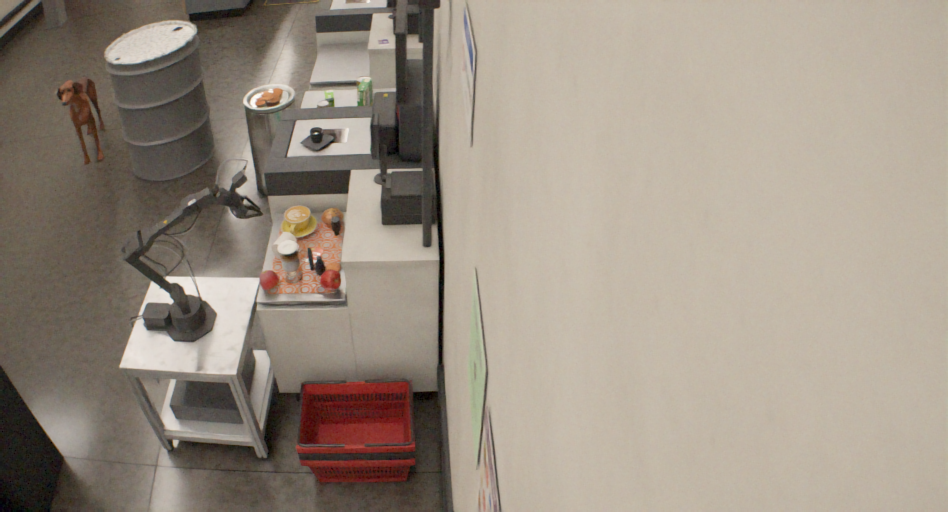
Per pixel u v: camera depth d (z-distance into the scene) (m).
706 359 0.222
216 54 5.339
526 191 0.598
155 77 3.491
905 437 0.113
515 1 0.623
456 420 1.807
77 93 3.672
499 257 0.802
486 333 0.969
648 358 0.283
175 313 2.274
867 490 0.124
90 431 2.580
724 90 0.200
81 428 2.584
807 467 0.152
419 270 2.320
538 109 0.528
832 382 0.143
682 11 0.228
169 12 6.188
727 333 0.205
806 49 0.149
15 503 2.074
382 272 2.313
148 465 2.500
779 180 0.170
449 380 2.163
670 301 0.257
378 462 2.380
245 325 2.363
